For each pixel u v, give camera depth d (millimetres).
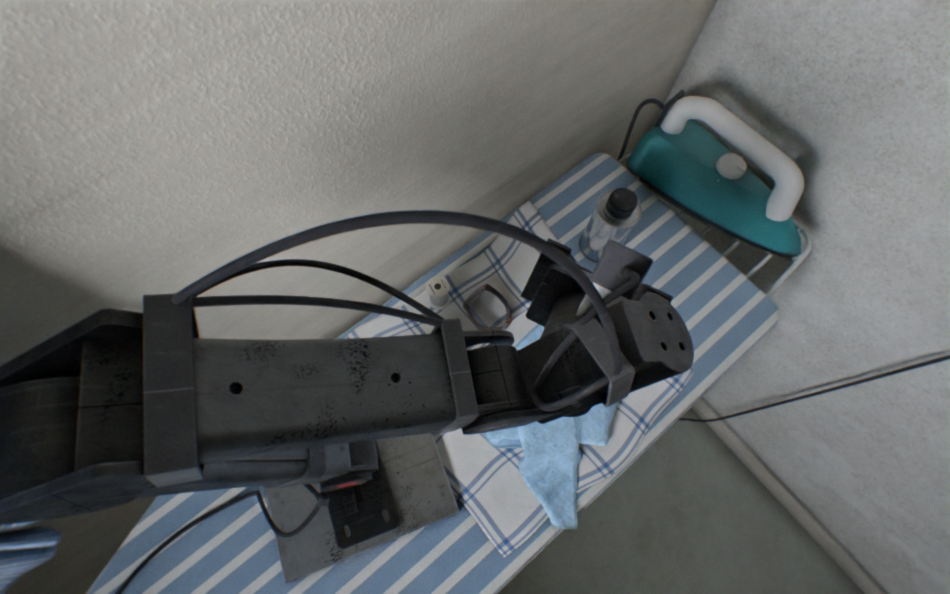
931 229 705
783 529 1417
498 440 630
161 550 589
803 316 985
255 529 599
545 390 378
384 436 315
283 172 458
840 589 1363
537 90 630
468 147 629
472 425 337
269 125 408
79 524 742
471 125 595
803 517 1385
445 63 484
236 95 368
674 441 1503
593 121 812
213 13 314
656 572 1372
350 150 493
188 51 322
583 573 1368
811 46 693
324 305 287
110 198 367
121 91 315
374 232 641
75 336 238
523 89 607
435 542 596
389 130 507
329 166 491
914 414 907
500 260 734
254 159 425
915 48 603
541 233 754
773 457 1355
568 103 709
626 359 316
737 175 725
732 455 1491
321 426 275
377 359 307
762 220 732
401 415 299
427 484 609
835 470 1177
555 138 770
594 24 598
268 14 337
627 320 326
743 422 1375
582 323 342
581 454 629
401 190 606
